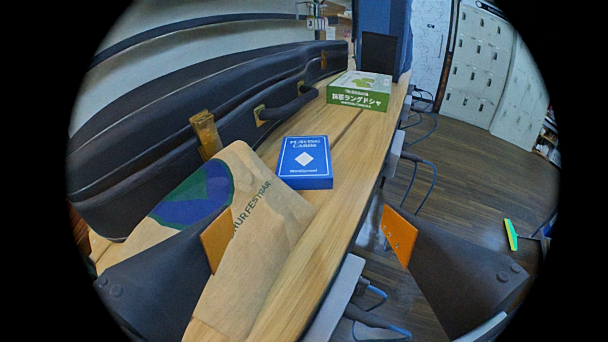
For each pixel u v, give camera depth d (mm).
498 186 1310
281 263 140
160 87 162
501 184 1325
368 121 343
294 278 139
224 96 182
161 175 142
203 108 160
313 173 207
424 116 2424
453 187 1354
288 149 244
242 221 124
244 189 140
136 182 124
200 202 114
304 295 128
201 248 61
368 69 559
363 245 1051
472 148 1796
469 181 1393
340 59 637
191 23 360
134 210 133
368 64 547
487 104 1968
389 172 345
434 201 1262
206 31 452
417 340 604
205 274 61
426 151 1755
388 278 883
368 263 962
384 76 466
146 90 167
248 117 235
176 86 154
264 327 108
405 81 608
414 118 2358
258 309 113
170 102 128
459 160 1629
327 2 906
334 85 384
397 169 1558
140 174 124
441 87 2267
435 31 1771
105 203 109
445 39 1765
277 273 136
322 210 192
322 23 801
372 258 983
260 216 134
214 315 89
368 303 793
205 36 458
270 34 694
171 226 94
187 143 154
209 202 118
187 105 143
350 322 728
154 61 355
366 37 488
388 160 330
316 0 782
